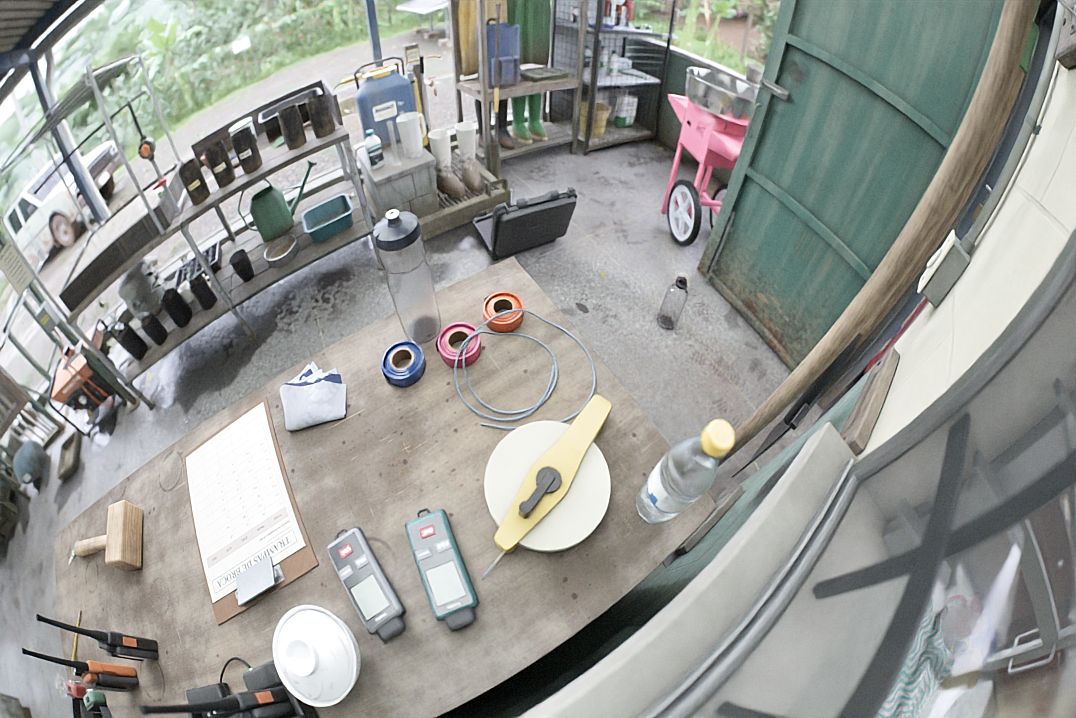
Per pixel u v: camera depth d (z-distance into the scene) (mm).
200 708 162
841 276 1219
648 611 595
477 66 2201
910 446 207
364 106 1763
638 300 1902
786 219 1386
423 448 539
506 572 444
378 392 590
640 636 258
